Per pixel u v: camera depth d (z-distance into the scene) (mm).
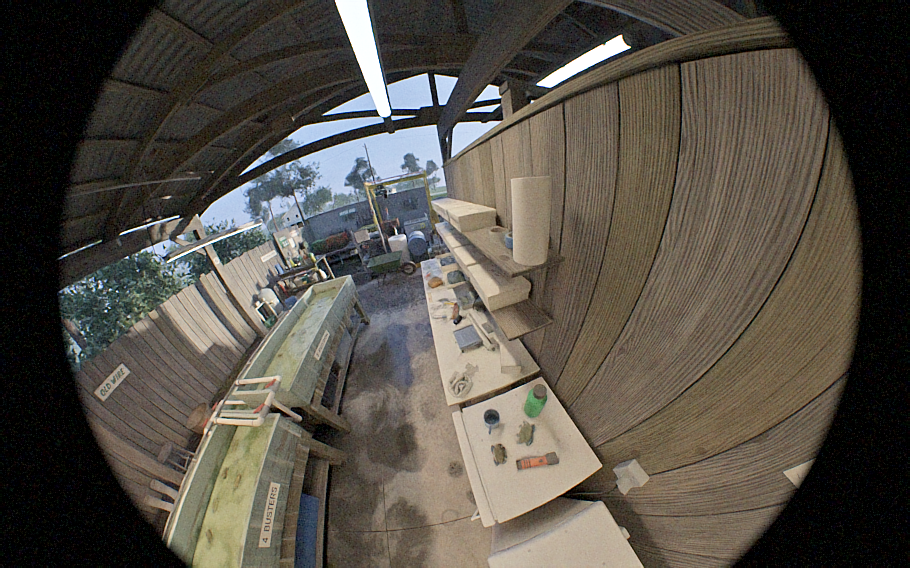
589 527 244
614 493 360
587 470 437
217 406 728
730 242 135
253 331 2543
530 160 624
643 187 277
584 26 727
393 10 760
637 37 649
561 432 615
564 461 501
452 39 707
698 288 203
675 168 199
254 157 1583
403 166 45673
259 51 490
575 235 528
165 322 835
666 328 278
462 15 628
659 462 230
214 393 1269
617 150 304
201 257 2443
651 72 151
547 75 867
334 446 1136
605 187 373
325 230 5874
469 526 621
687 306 228
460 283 1861
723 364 143
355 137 1749
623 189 326
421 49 714
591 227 457
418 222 5978
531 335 1009
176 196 860
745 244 110
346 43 574
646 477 246
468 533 578
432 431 1303
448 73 1881
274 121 1300
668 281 268
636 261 341
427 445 1193
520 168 703
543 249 532
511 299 861
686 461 156
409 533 577
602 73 232
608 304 451
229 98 644
